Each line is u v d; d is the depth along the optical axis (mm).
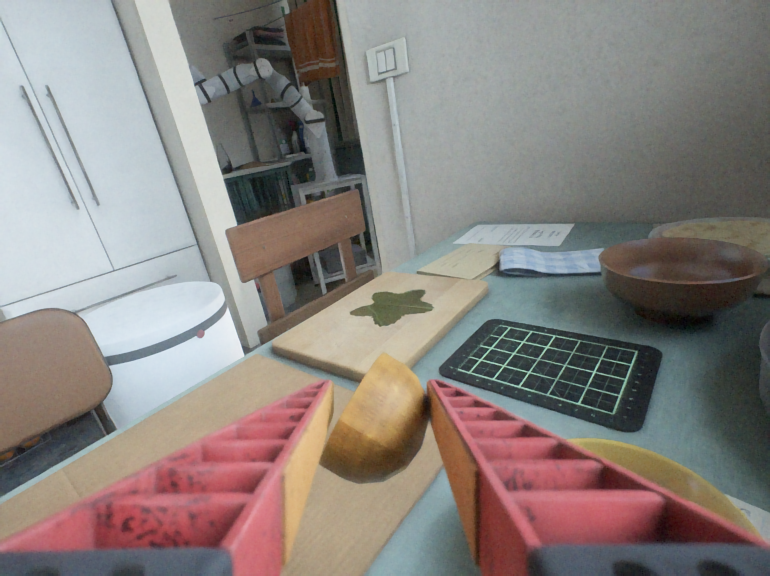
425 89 963
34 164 1538
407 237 1178
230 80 2271
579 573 53
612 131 761
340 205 931
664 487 218
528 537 61
